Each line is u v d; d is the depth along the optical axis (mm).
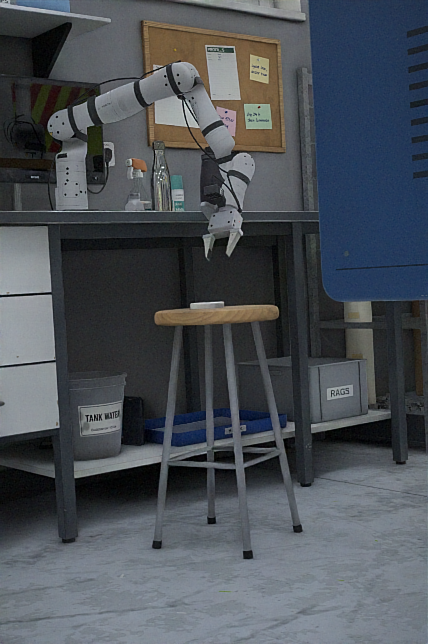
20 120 3187
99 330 3587
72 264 3519
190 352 3736
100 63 3593
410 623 1980
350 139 1226
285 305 4034
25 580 2413
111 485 3496
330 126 1251
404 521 2780
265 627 2001
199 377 3866
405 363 4606
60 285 2723
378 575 2301
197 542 2675
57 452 2734
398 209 1174
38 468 2910
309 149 4174
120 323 3642
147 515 3016
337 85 1237
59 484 2737
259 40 4037
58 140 3186
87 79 3559
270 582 2292
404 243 1170
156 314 2624
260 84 4047
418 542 2560
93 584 2350
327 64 1248
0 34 3347
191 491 3325
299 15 4157
